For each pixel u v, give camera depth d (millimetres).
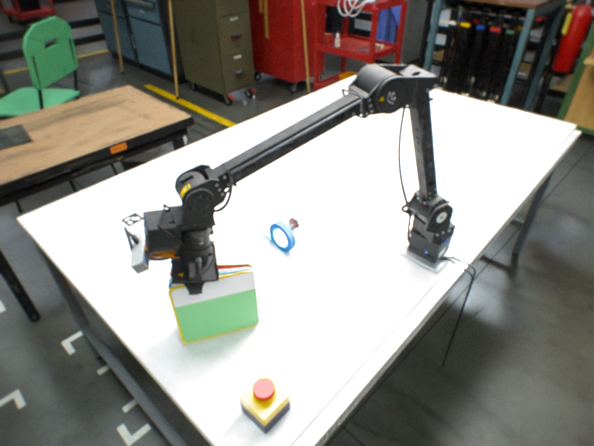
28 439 1500
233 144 1693
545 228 2395
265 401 755
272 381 786
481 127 1771
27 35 1993
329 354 893
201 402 812
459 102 1996
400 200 1349
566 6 3203
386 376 1668
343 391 827
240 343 920
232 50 3697
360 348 903
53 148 1767
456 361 1715
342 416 810
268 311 991
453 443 1455
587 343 1769
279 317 976
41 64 2120
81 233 1247
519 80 3797
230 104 3939
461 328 1847
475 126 1780
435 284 1057
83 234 1243
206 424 777
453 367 1693
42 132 1898
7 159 1696
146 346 919
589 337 1793
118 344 1820
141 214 1318
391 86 728
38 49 2080
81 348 1807
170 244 730
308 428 770
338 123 757
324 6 3927
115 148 1801
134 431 1514
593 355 1722
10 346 1823
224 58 3672
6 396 1635
